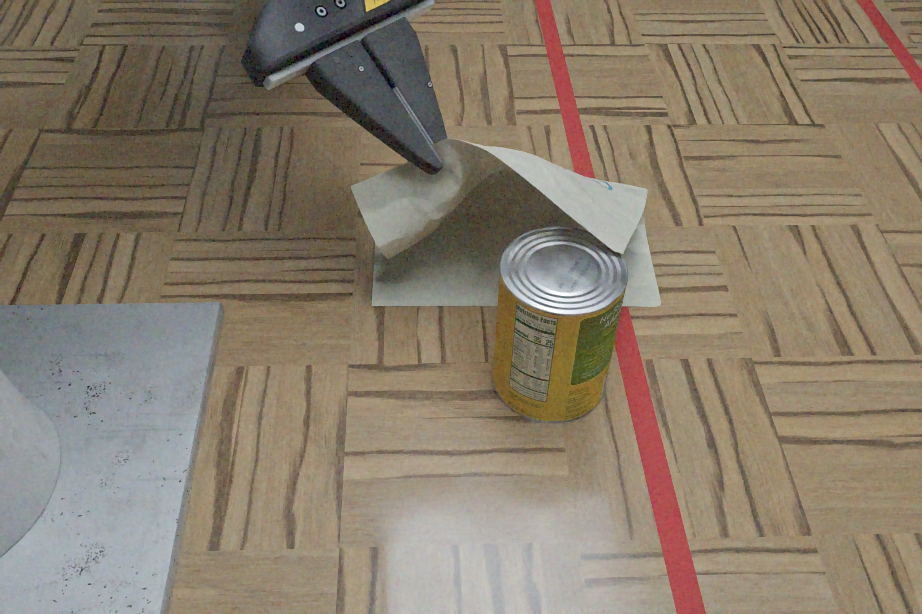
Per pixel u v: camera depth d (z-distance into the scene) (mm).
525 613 514
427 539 545
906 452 595
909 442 600
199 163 788
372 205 615
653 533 550
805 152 816
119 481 553
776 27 967
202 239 722
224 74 884
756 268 712
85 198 753
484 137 822
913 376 639
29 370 611
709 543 547
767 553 543
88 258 705
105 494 547
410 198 611
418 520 553
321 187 769
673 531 551
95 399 595
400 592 521
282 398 615
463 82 883
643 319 672
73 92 858
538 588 525
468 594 521
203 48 916
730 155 811
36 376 608
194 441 575
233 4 978
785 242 733
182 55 906
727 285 698
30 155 791
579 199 599
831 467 586
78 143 804
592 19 971
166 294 680
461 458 585
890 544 549
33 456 534
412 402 615
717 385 630
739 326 669
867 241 736
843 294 694
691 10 988
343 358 640
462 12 976
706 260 717
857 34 960
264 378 627
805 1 1007
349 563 533
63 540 525
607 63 912
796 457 590
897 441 601
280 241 722
